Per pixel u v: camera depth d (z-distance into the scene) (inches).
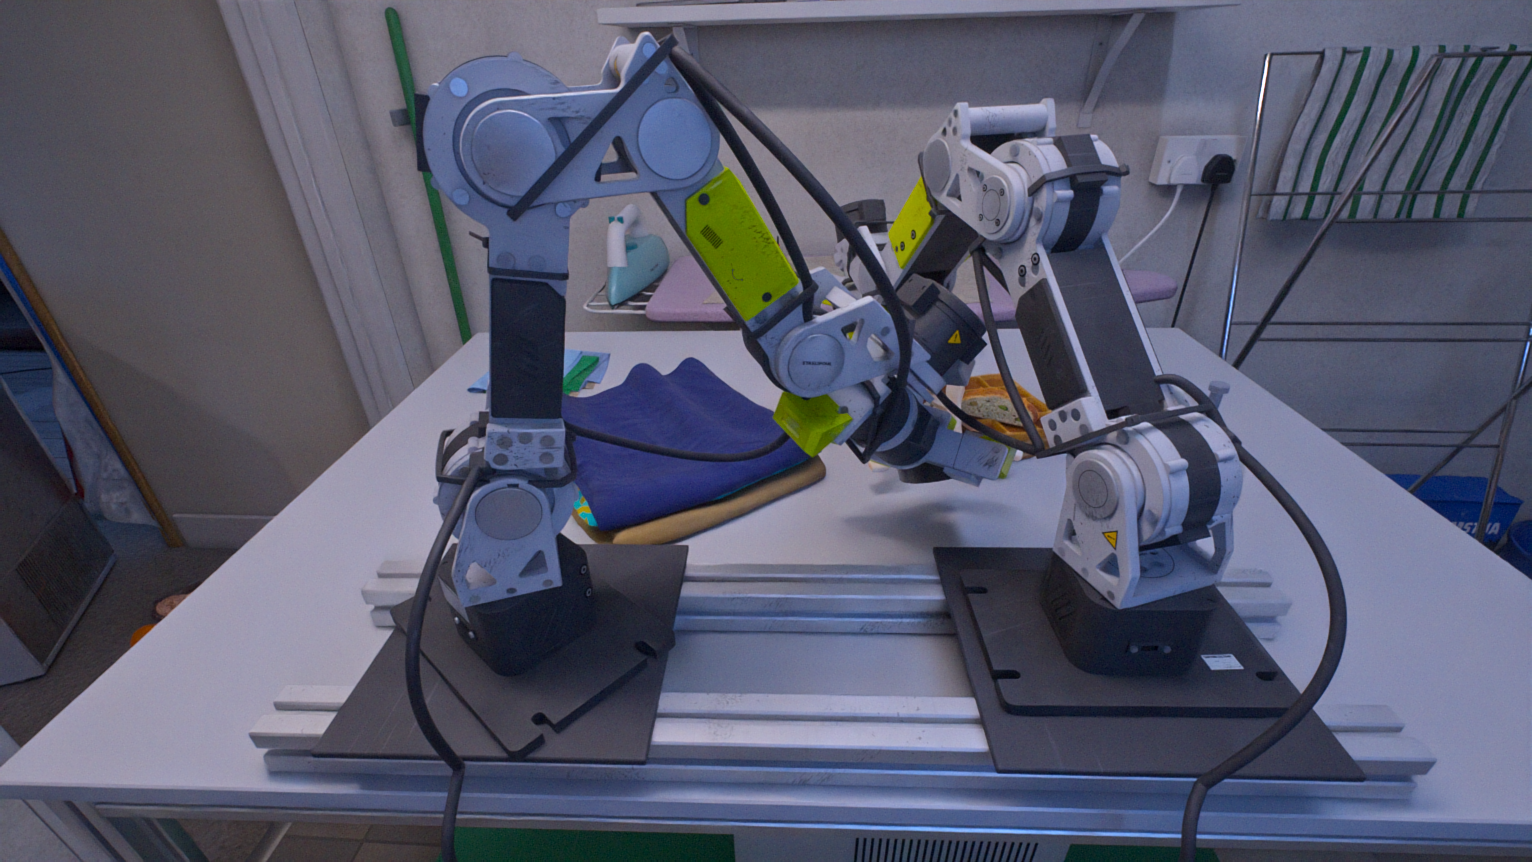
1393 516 26.19
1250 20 48.31
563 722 16.56
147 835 20.82
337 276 56.91
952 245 22.80
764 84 52.46
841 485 28.93
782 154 11.63
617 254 48.91
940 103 52.31
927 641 21.24
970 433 21.61
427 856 49.07
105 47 54.31
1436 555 24.18
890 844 35.29
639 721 16.79
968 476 20.75
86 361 69.47
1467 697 18.99
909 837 17.99
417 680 12.98
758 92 52.77
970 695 19.44
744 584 21.36
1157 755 15.67
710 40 51.21
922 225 21.66
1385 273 56.45
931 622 21.18
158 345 67.94
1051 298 16.86
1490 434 63.09
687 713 17.35
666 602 20.40
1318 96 47.71
